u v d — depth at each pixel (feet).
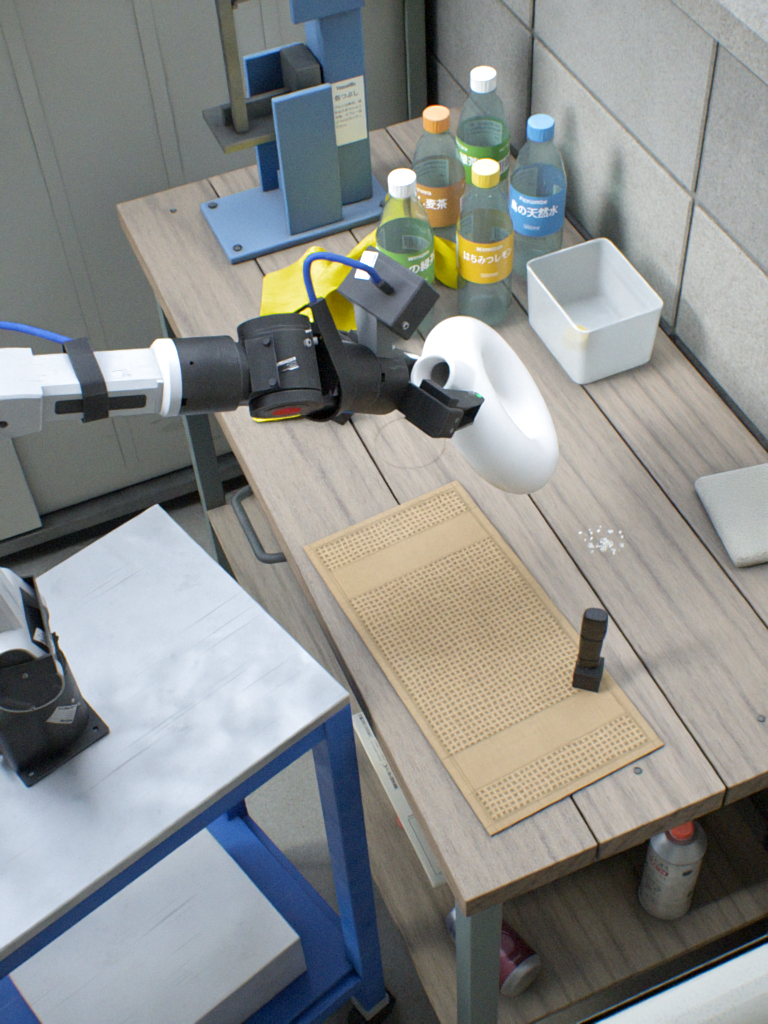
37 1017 5.506
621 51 5.111
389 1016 6.370
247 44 6.497
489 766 4.155
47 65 6.167
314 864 6.884
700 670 4.361
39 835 3.972
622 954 5.727
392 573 4.655
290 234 5.822
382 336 3.621
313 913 5.958
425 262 5.159
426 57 6.977
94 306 7.203
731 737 4.198
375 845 6.100
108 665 4.351
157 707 4.240
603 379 5.238
